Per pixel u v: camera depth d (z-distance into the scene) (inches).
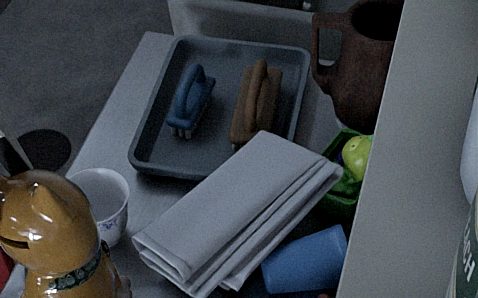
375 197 19.68
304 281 36.73
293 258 36.69
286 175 38.19
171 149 44.18
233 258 36.22
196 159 43.64
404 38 23.68
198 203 38.27
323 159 38.93
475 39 23.58
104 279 23.19
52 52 105.51
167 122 43.84
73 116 97.41
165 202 41.83
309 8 73.12
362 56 40.15
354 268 18.30
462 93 22.07
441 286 17.93
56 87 100.95
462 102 21.83
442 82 22.38
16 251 21.48
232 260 36.15
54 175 21.83
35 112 98.03
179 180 42.82
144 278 38.70
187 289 35.83
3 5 112.44
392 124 21.33
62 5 112.24
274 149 40.22
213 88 47.39
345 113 42.87
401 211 19.37
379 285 17.98
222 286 37.59
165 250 36.23
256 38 55.36
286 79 47.77
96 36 107.52
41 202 20.61
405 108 21.72
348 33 40.28
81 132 95.57
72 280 22.34
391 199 19.63
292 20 53.41
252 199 37.39
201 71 44.77
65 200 21.16
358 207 19.52
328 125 45.30
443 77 22.51
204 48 49.04
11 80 102.02
